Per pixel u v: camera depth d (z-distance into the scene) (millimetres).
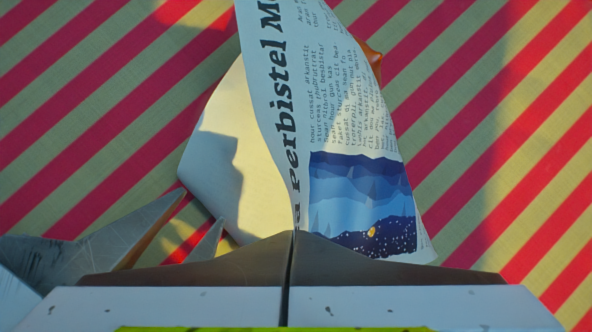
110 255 152
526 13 269
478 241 251
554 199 257
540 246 253
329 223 153
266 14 146
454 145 256
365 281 72
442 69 260
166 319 59
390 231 178
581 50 269
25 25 243
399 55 259
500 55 264
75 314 61
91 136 239
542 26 269
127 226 159
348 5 260
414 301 62
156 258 235
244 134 201
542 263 252
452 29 263
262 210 214
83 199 235
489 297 62
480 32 265
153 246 236
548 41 268
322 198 151
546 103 263
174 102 245
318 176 149
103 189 237
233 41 252
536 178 258
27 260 144
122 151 240
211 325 58
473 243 250
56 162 236
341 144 157
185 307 62
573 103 265
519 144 259
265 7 147
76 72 242
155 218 163
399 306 61
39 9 245
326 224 152
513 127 260
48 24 244
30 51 242
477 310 59
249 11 143
